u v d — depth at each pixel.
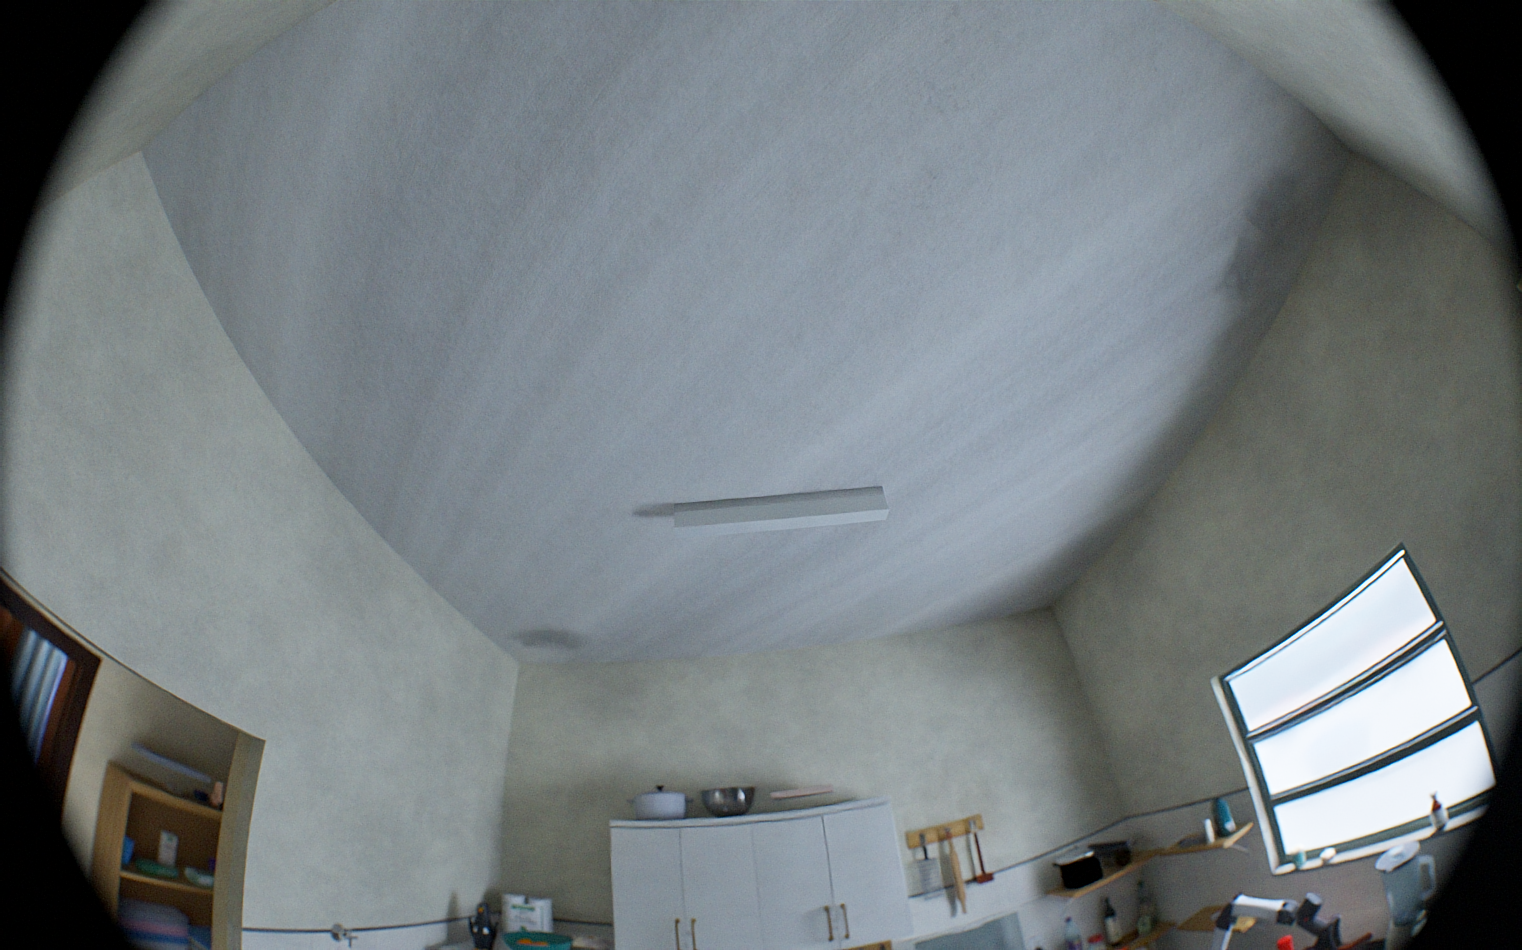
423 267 0.731
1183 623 1.505
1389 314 0.535
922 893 1.570
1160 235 0.806
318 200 0.559
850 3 0.498
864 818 1.589
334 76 0.405
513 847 1.656
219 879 0.391
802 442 1.236
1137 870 1.455
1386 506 0.620
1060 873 1.538
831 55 0.566
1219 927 0.692
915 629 2.420
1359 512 0.722
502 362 0.933
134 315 0.377
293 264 0.630
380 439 1.030
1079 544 1.934
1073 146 0.671
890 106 0.634
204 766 0.894
